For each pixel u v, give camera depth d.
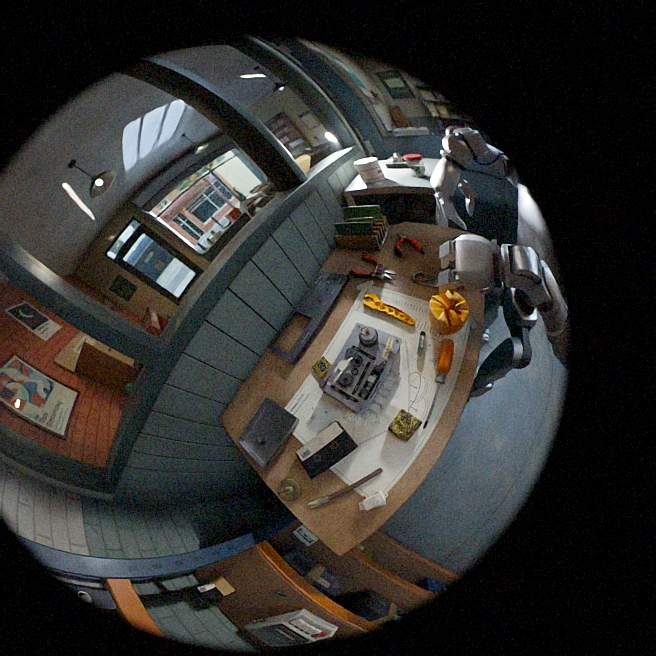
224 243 3.637
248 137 0.279
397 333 0.301
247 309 0.474
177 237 3.315
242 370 0.541
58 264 1.417
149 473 0.462
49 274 0.187
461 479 0.302
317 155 1.772
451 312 0.191
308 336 0.435
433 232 0.290
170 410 0.441
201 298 0.383
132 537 0.282
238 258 0.395
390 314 0.321
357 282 0.422
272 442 0.372
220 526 0.612
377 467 0.215
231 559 0.254
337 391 0.316
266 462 0.333
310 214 0.466
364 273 0.400
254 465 0.367
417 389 0.232
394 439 0.222
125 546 0.217
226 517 0.703
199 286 0.417
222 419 0.506
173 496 0.580
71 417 0.561
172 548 0.342
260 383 0.481
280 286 0.508
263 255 0.438
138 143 0.913
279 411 0.403
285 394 0.417
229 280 0.405
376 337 0.304
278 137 2.227
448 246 0.145
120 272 2.944
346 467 0.251
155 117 0.595
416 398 0.227
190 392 0.464
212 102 0.147
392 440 0.223
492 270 0.070
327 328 0.426
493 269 0.068
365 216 0.425
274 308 0.526
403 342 0.285
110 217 2.206
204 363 0.459
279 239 0.445
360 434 0.268
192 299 0.401
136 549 0.236
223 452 0.644
